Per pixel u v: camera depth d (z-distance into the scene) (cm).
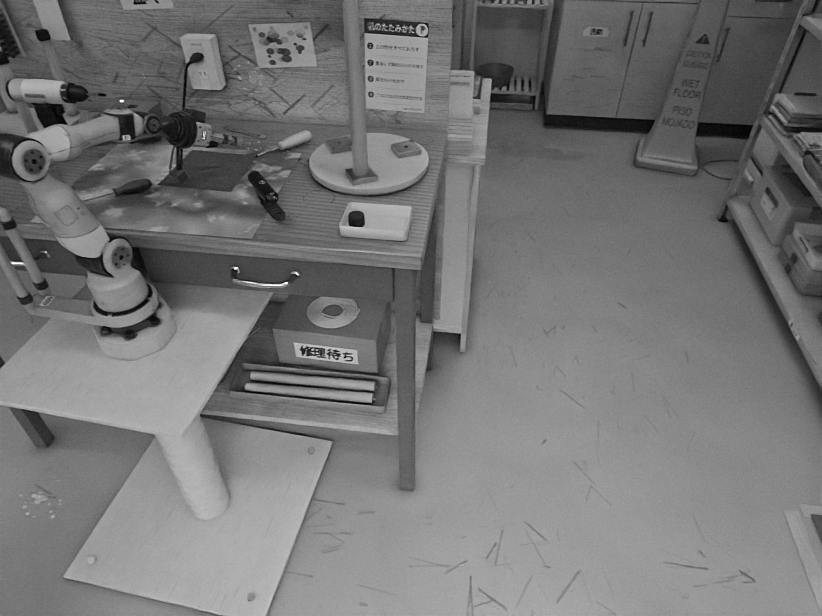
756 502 164.4
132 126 103.2
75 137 92.9
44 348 118.0
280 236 113.5
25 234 118.3
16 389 109.9
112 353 114.7
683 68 281.6
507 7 359.0
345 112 149.2
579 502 164.5
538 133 342.3
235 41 141.2
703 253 253.0
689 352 208.4
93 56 148.4
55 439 180.9
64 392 109.3
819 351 191.8
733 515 161.4
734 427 183.8
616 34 307.3
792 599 144.6
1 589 146.9
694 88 284.8
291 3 133.8
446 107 144.9
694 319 221.4
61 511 162.8
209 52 139.7
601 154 322.3
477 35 371.8
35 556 153.2
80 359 115.7
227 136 121.0
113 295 108.0
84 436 181.7
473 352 208.6
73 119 150.5
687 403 191.0
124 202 122.8
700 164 313.4
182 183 118.2
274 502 163.1
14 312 225.2
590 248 256.0
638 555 153.0
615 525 159.3
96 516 161.6
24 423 171.0
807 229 222.2
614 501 164.7
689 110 290.9
